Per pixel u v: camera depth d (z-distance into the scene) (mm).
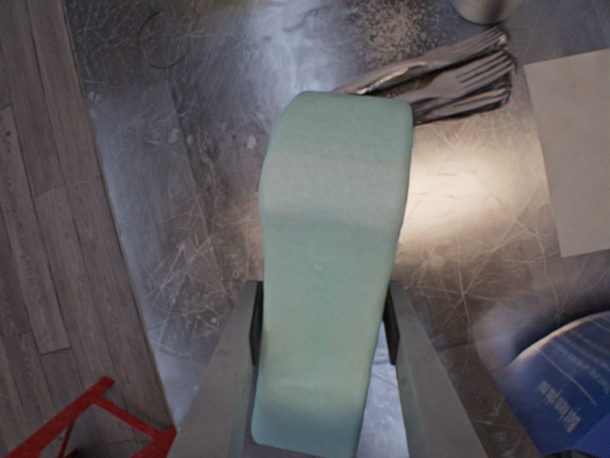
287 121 145
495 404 389
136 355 1341
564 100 372
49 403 1410
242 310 172
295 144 137
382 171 131
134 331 1340
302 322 168
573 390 273
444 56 378
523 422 283
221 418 129
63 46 1368
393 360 167
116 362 1356
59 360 1397
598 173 368
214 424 127
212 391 138
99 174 1351
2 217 1427
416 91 365
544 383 312
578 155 371
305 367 174
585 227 371
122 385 1354
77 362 1384
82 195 1364
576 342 319
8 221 1422
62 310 1389
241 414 144
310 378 174
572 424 254
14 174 1413
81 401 1219
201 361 441
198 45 434
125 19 449
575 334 331
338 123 145
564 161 373
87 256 1366
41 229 1397
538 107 376
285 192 134
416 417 132
